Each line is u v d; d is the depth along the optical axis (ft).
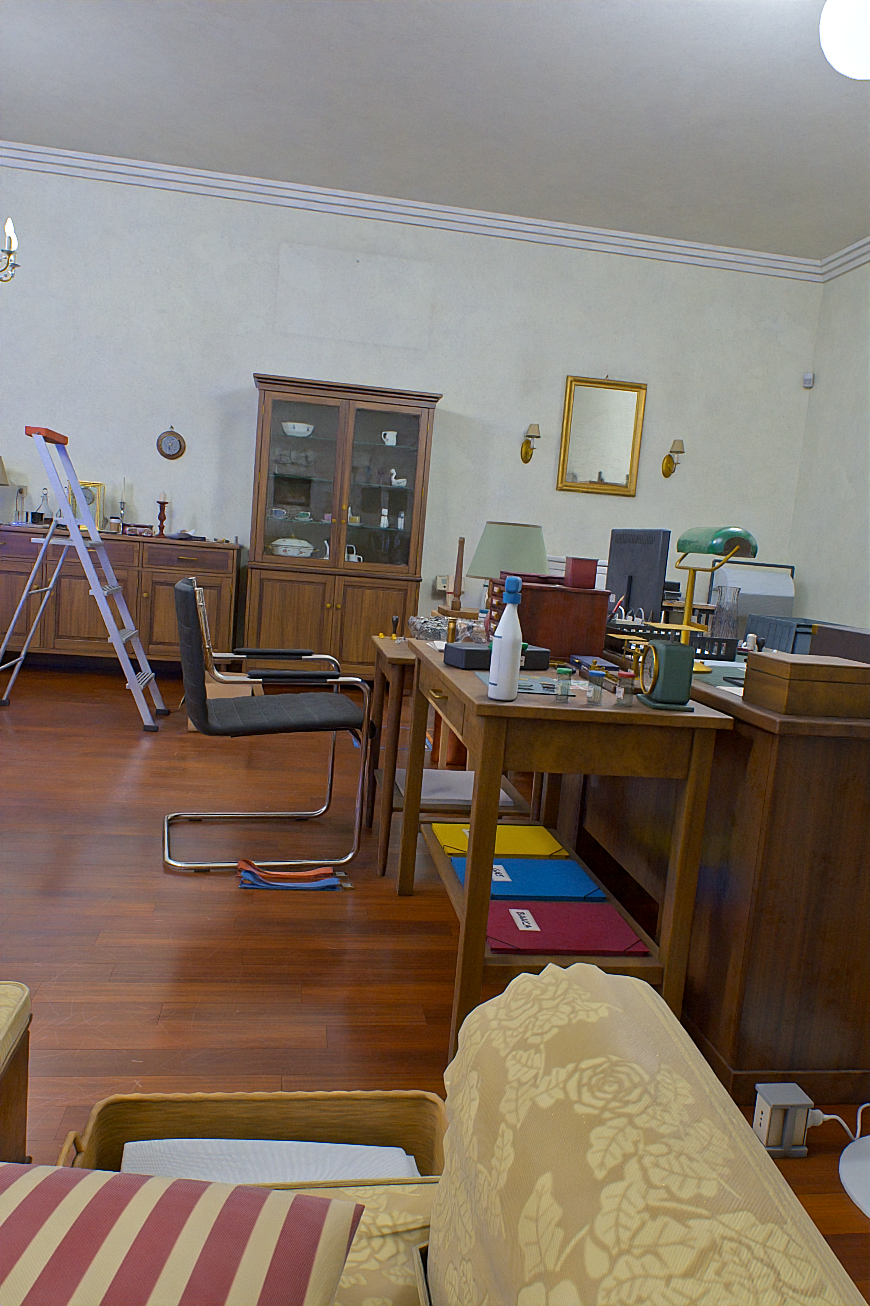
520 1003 2.416
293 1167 4.129
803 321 21.745
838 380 20.840
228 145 17.679
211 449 20.091
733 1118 2.035
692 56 13.194
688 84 13.973
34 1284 1.879
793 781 5.598
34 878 8.463
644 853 7.513
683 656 5.804
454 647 6.970
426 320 20.417
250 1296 1.951
